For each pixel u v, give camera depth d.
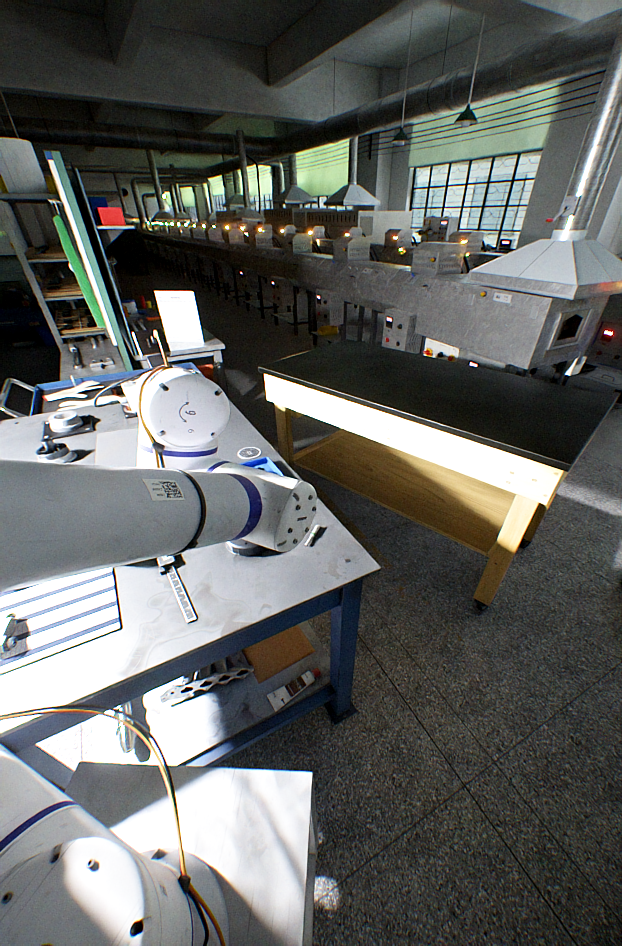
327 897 0.923
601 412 1.260
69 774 0.768
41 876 0.328
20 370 4.103
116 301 1.808
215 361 2.173
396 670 1.385
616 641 1.480
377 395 1.381
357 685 1.341
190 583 0.745
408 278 2.948
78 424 1.275
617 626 1.534
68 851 0.341
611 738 1.204
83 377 1.887
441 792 1.091
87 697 0.572
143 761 0.997
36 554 0.205
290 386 1.603
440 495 1.698
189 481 0.334
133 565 0.784
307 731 1.221
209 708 1.105
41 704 0.560
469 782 1.111
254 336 5.273
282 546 0.446
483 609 1.589
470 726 1.233
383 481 1.788
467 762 1.151
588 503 2.194
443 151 7.434
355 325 5.808
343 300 3.860
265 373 1.638
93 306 1.789
